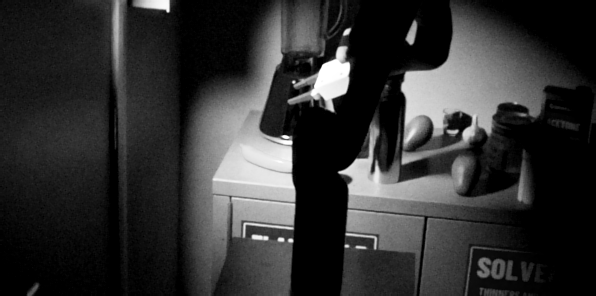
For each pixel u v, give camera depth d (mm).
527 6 2739
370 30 1924
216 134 2968
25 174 1845
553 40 2760
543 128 2657
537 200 2462
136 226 2610
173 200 2974
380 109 2468
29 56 1807
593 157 2741
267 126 2717
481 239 2472
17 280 1850
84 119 2141
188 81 2927
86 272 2248
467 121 2864
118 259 2445
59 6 1927
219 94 2928
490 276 2500
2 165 1736
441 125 2877
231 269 2134
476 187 2534
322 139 1925
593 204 2463
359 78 1925
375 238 2504
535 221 2438
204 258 3102
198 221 3065
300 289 2041
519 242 2462
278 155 2648
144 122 2592
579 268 2465
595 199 2458
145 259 2727
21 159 1819
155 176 2750
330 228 1998
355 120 1932
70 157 2078
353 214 2491
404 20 1932
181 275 3131
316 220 1990
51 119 1949
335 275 2042
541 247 2460
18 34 1747
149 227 2738
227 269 2134
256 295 2048
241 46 2875
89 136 2184
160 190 2816
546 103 2635
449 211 2457
